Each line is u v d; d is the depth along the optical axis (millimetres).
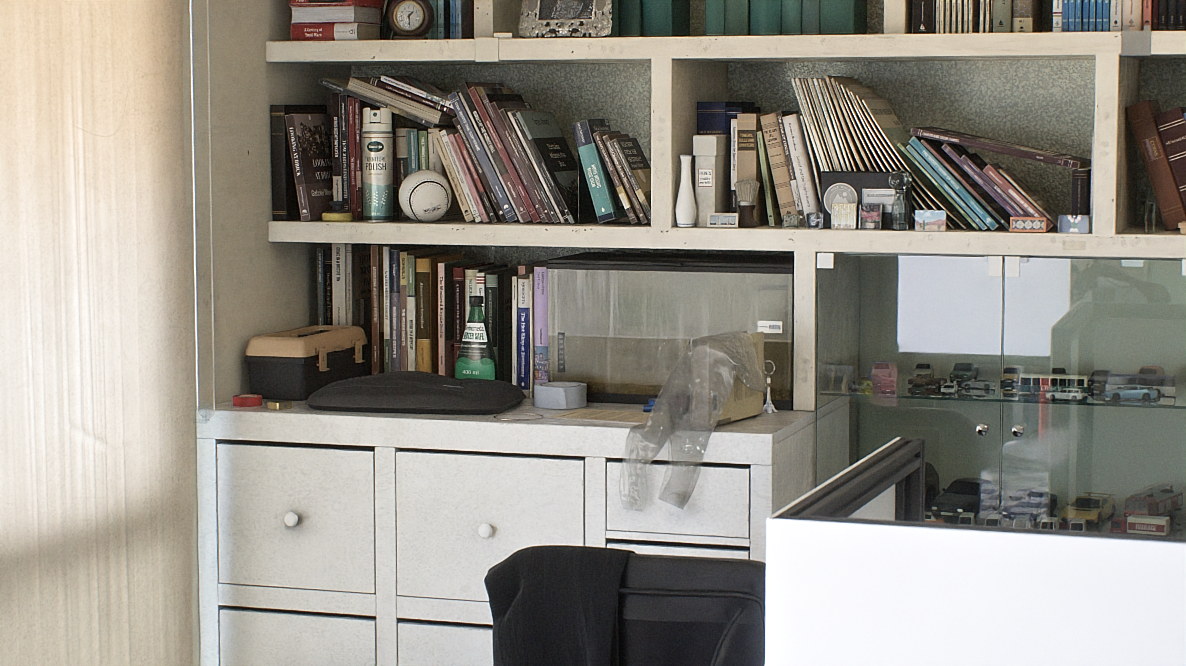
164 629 4650
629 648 3830
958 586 2899
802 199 4846
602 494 4560
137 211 4506
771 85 5212
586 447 4561
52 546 4246
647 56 4819
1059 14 4733
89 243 4338
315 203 5147
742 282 5088
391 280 5192
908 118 5122
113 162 4412
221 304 4927
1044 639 2868
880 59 4911
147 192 4539
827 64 5168
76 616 4334
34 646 4202
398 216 5169
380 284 5216
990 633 2890
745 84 5231
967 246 4646
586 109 5354
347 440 4722
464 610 4675
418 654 4715
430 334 5186
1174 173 4645
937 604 2910
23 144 4117
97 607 4397
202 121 4822
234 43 4950
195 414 4829
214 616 4855
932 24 4808
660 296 5150
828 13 4864
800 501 3109
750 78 5226
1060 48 4554
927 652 2920
